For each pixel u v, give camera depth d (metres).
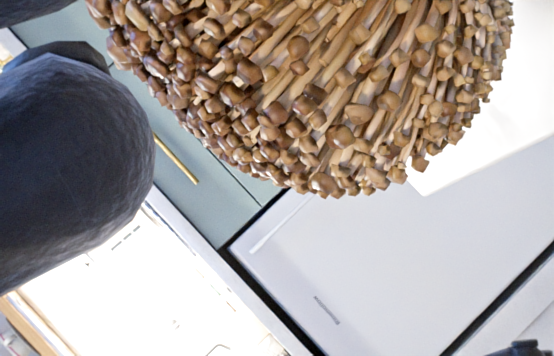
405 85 0.328
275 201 2.837
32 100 0.080
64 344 3.188
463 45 0.317
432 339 2.726
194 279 3.255
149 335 3.220
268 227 2.704
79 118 0.080
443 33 0.324
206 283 3.258
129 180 0.083
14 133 0.079
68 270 3.215
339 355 2.695
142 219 2.968
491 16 0.323
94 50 0.089
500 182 2.784
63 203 0.080
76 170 0.080
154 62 0.317
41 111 0.080
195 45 0.310
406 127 0.320
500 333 2.732
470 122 0.341
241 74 0.300
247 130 0.318
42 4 0.073
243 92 0.308
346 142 0.312
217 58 0.311
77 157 0.080
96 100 0.082
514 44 0.464
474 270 2.754
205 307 3.251
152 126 2.695
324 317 2.699
